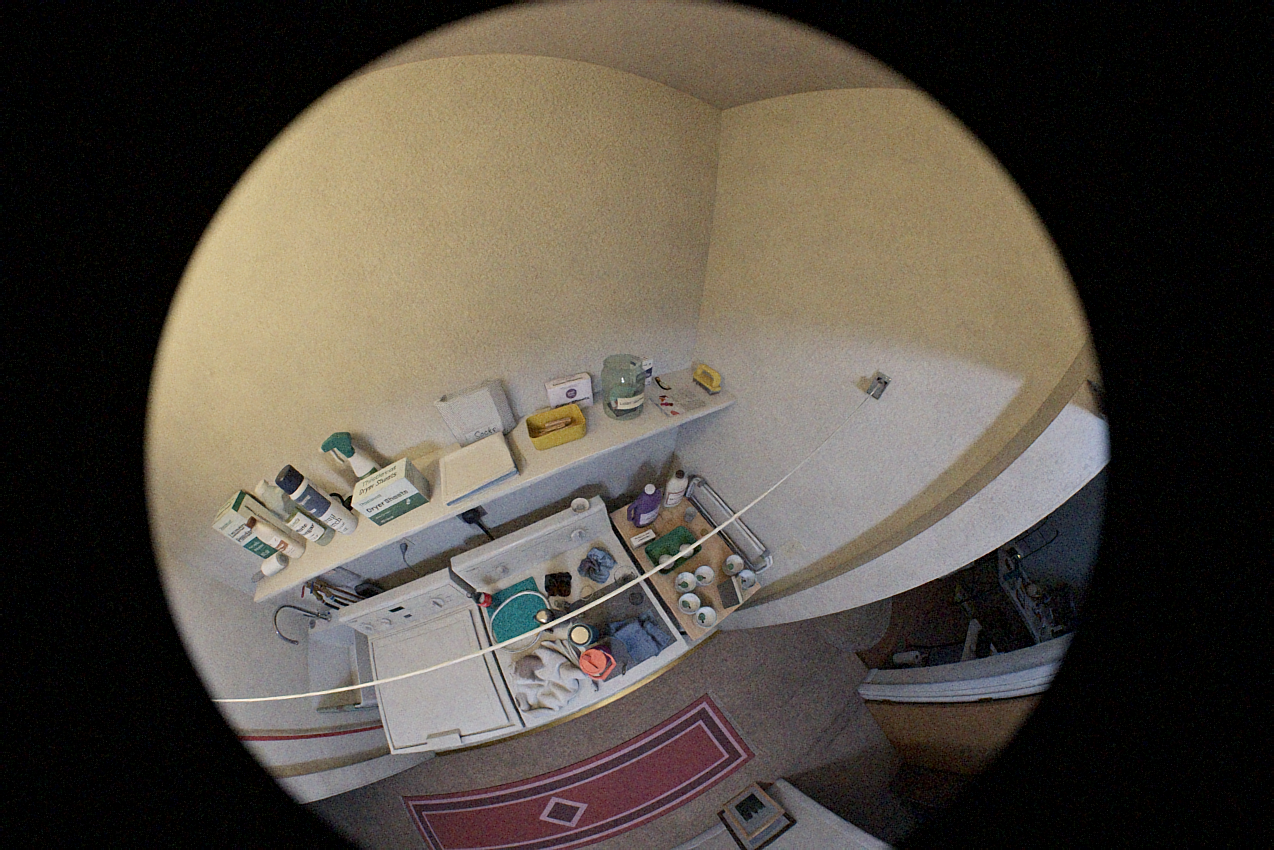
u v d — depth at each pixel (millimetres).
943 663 700
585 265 478
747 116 195
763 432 736
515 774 675
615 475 1191
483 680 588
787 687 1065
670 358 840
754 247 456
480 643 698
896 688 617
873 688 783
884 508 422
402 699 448
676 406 727
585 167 293
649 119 227
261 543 237
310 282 165
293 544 289
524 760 762
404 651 590
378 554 683
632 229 451
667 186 384
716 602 843
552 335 574
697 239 534
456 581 745
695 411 712
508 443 610
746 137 246
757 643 1331
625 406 627
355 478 475
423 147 127
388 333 343
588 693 604
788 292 454
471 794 482
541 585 879
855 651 1113
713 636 1401
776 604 820
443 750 678
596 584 893
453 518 810
